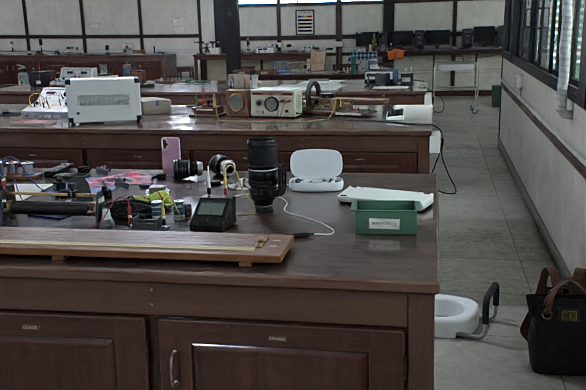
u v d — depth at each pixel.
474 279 4.443
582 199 3.915
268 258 1.874
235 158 4.319
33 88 7.180
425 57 14.533
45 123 4.590
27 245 2.006
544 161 5.254
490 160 8.052
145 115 5.013
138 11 15.310
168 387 1.937
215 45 15.176
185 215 2.374
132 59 14.831
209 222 2.199
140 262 1.946
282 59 14.982
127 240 2.029
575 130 4.150
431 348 1.802
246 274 1.836
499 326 3.773
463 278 4.463
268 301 1.854
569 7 4.138
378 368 1.825
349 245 2.051
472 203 6.234
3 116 5.061
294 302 1.842
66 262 1.962
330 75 10.429
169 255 1.919
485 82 14.439
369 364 1.828
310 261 1.922
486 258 4.821
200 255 1.904
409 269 1.847
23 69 13.743
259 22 14.950
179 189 2.783
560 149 4.538
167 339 1.909
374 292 1.801
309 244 2.068
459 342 3.595
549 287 4.088
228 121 4.642
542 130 5.299
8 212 2.356
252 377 1.889
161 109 5.080
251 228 2.240
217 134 4.306
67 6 15.576
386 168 4.176
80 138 4.475
